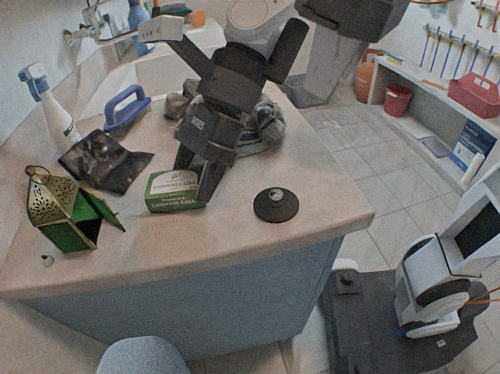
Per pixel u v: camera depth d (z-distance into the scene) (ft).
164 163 1.502
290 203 1.185
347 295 3.018
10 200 1.144
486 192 1.256
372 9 0.333
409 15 5.776
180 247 1.066
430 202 4.786
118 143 1.574
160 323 1.588
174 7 5.498
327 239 1.176
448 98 4.499
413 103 6.807
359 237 4.357
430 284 1.561
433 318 1.661
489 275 3.412
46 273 0.961
